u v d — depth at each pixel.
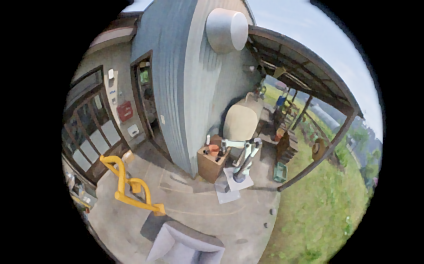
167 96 0.704
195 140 1.119
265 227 1.091
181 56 0.415
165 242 0.400
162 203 1.172
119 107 0.964
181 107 0.683
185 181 1.620
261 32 0.504
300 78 1.630
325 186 1.780
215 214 1.262
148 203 0.831
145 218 0.828
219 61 0.721
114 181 0.969
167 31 0.298
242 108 1.216
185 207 1.250
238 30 0.379
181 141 1.019
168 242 0.423
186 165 1.390
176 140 1.094
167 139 1.249
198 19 0.233
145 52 0.492
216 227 1.081
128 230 0.446
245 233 1.019
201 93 0.796
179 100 0.650
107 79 0.475
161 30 0.291
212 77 0.790
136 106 1.406
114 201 0.676
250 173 2.015
